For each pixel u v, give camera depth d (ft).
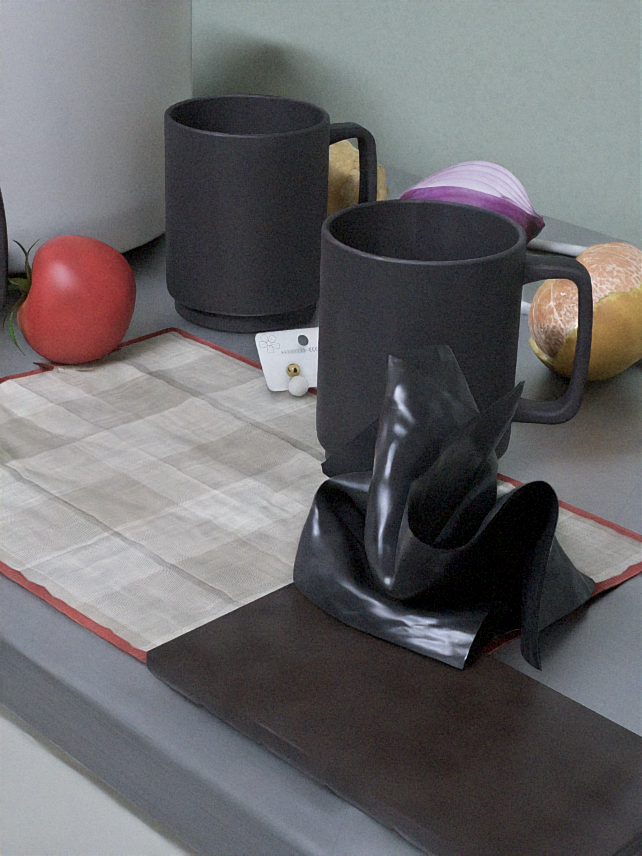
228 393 2.687
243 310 2.899
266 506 2.342
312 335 2.745
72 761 2.293
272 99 3.014
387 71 3.832
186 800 1.835
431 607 1.959
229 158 2.789
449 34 3.668
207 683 1.873
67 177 3.002
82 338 2.699
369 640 1.964
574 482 2.449
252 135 2.774
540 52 3.502
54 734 2.011
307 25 3.979
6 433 2.535
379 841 1.705
